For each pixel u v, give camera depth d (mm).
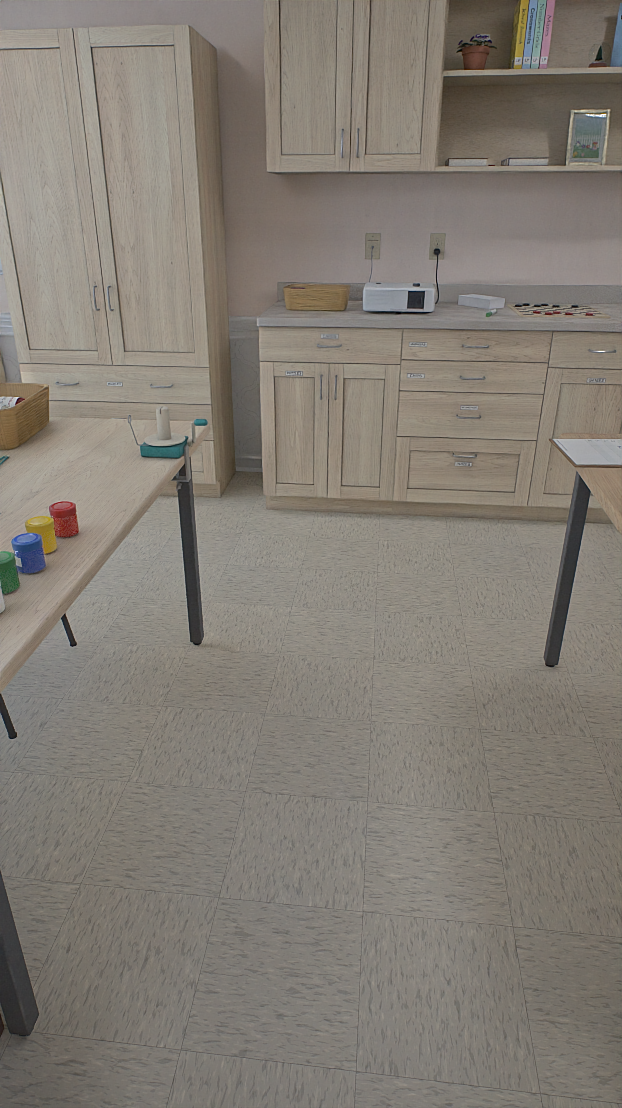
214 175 3127
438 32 2723
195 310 3096
